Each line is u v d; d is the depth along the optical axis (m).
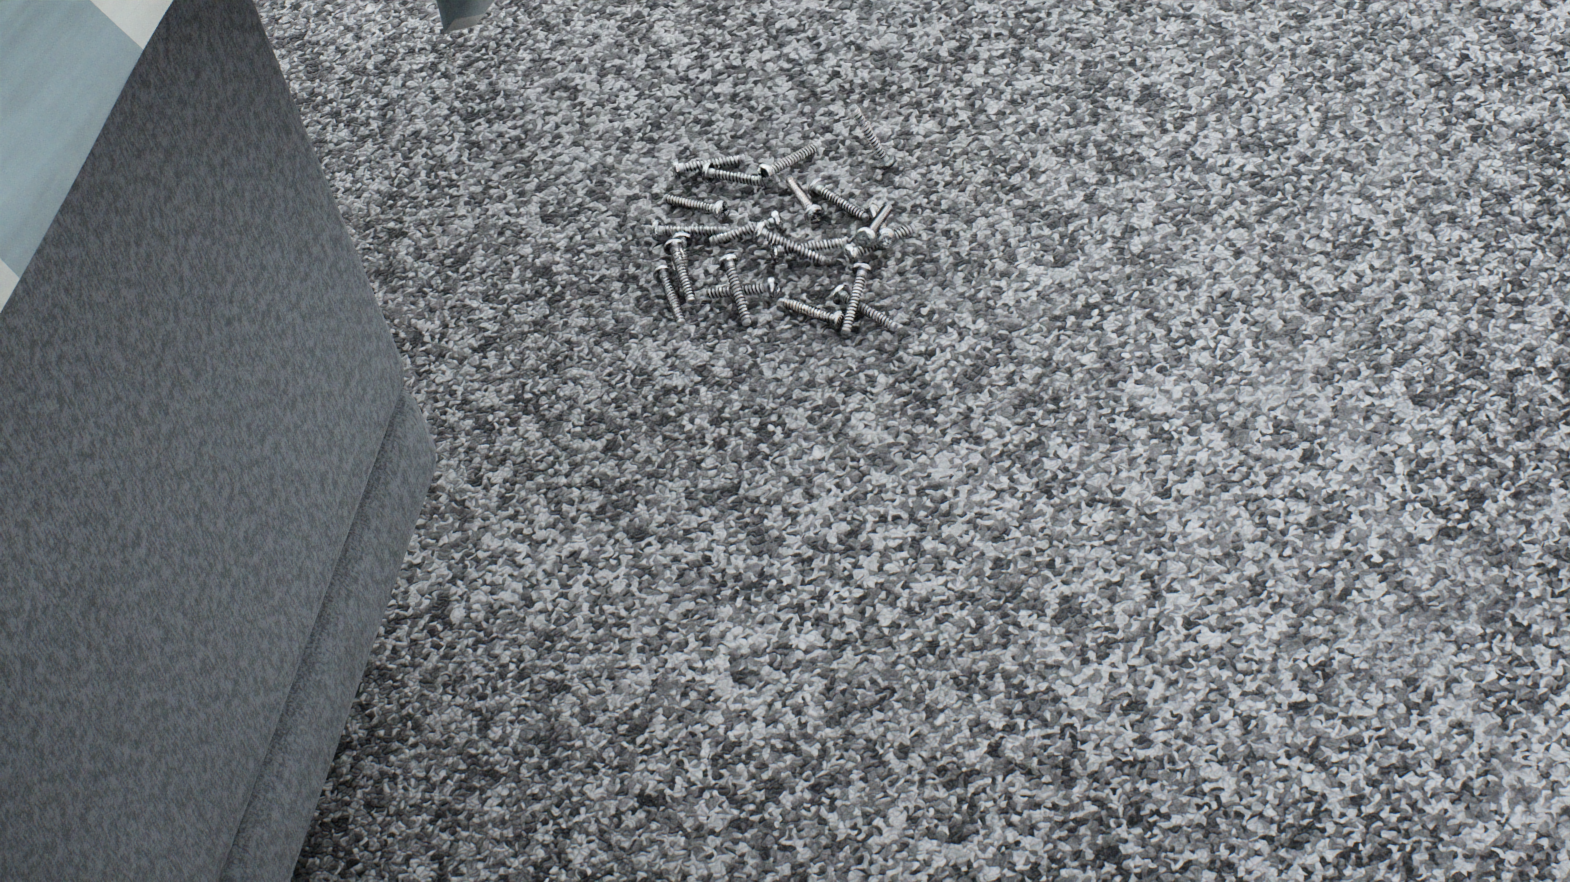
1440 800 0.856
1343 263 1.025
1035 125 1.114
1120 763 0.893
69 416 0.745
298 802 0.863
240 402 0.836
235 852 0.830
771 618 0.966
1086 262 1.054
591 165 1.153
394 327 1.110
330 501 0.890
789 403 1.035
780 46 1.182
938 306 1.054
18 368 0.722
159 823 0.782
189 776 0.799
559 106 1.184
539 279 1.111
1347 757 0.875
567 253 1.118
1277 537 0.944
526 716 0.957
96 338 0.759
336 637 0.892
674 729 0.940
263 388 0.850
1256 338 1.009
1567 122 1.051
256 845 0.837
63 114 0.632
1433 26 1.104
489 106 1.194
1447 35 1.099
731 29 1.197
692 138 1.153
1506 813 0.848
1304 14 1.126
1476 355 0.980
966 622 0.946
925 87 1.145
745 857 0.897
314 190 0.886
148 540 0.782
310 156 0.884
